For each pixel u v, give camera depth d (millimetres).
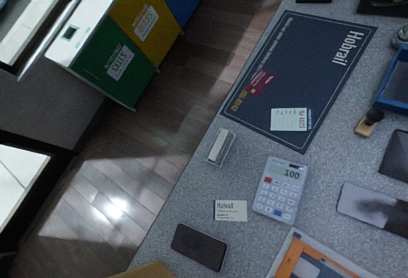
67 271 1780
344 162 549
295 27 706
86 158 2079
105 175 1943
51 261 1862
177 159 1750
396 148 519
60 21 1546
